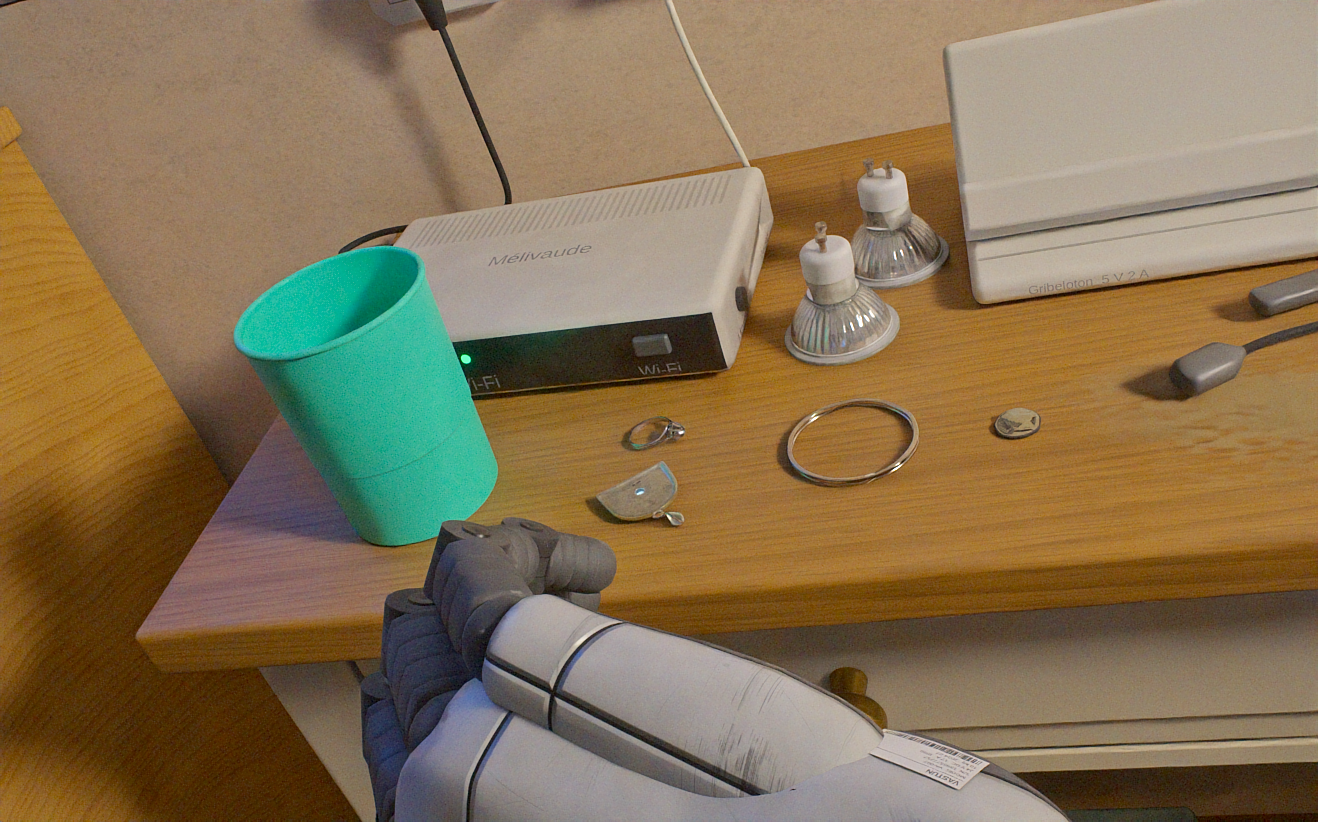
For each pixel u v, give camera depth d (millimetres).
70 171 765
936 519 401
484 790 177
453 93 690
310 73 697
